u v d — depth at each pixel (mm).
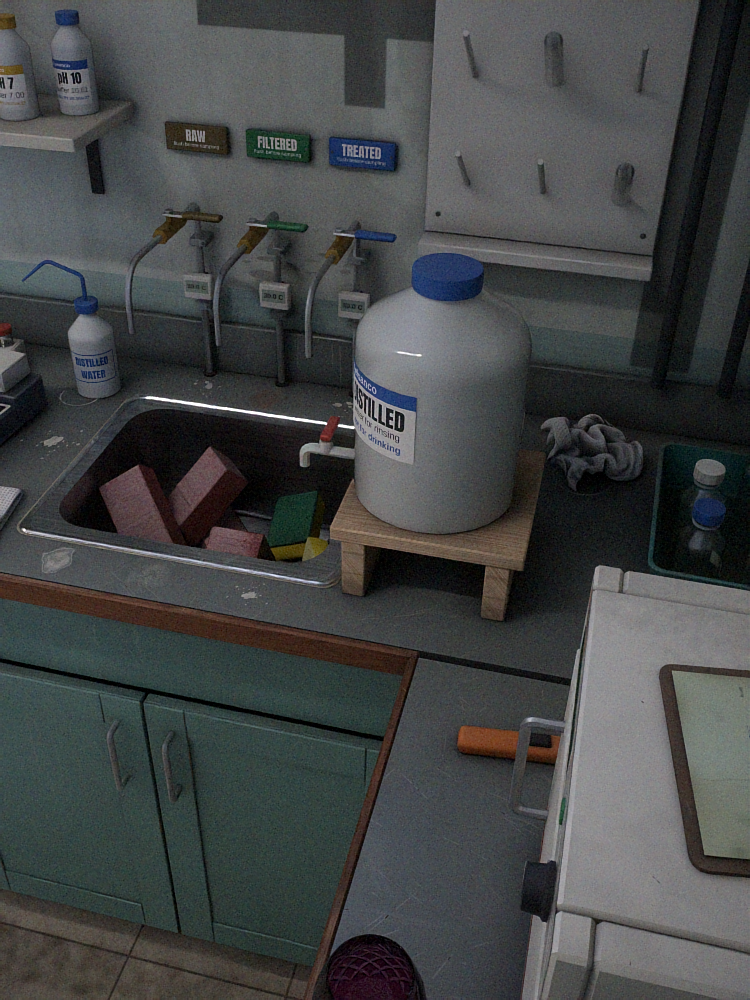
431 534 1252
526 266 1496
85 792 1610
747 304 1464
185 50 1495
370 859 1004
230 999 1799
